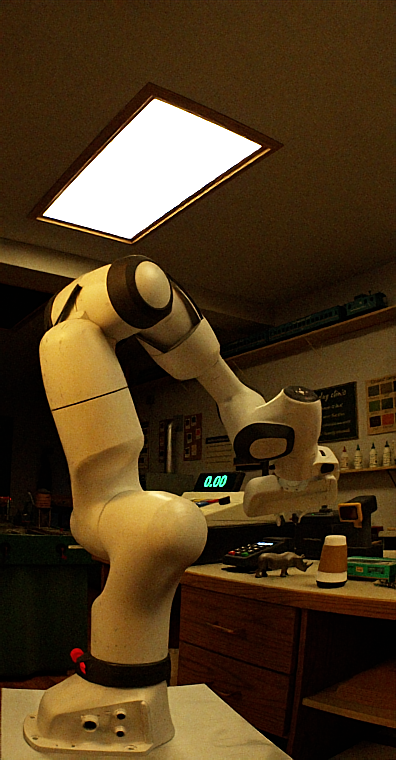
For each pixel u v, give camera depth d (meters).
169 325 0.837
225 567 1.275
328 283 3.860
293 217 2.940
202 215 2.984
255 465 4.264
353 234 3.078
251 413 0.964
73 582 2.714
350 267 3.553
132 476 0.757
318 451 1.021
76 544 2.731
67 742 0.566
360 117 2.019
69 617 2.643
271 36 1.637
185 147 2.355
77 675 0.652
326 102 1.958
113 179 2.643
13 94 1.998
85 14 1.581
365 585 0.916
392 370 3.284
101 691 0.605
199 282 3.959
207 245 3.356
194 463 4.993
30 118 2.161
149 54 1.779
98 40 1.709
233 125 2.156
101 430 0.681
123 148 2.380
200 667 1.138
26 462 8.420
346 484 3.440
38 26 1.630
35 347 5.897
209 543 1.387
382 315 3.272
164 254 3.510
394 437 3.172
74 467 0.700
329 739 0.898
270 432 0.929
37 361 6.541
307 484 1.027
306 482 1.033
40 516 3.304
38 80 1.921
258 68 1.812
